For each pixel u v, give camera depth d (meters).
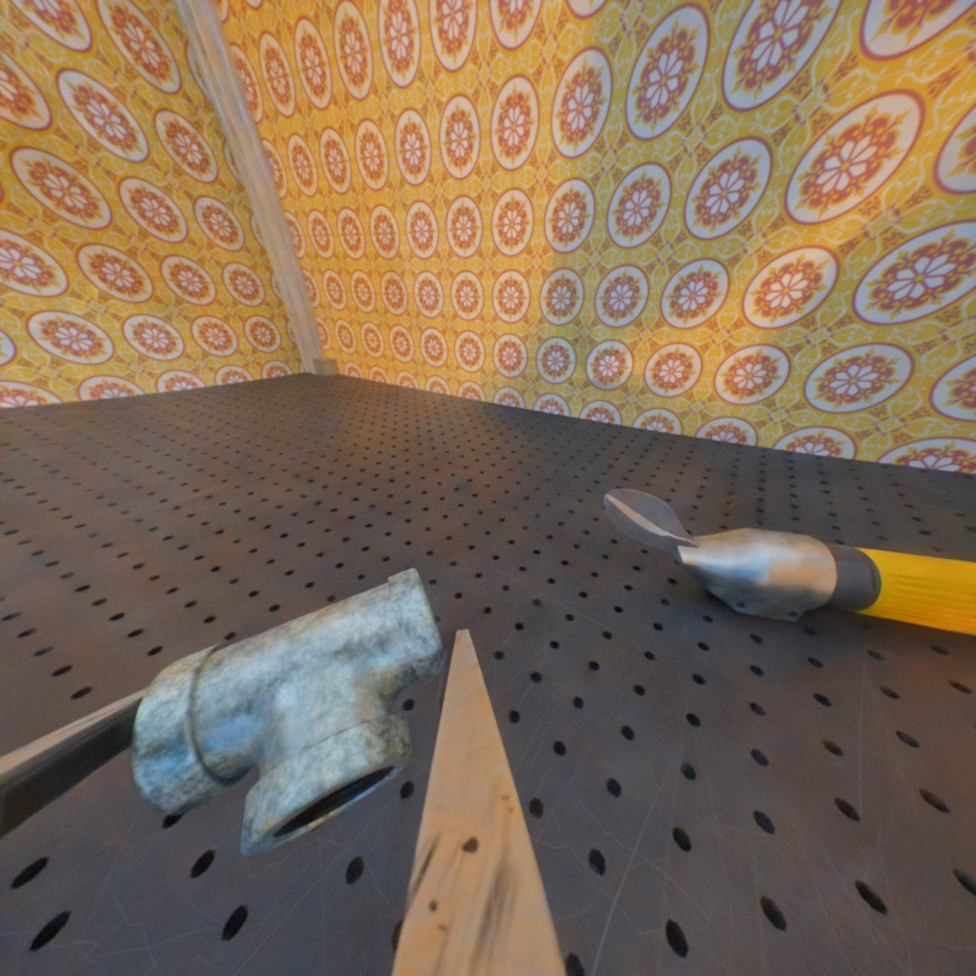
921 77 0.349
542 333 0.583
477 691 0.064
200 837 0.157
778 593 0.224
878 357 0.411
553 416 0.618
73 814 0.168
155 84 0.652
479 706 0.059
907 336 0.397
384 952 0.132
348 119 0.615
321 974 0.130
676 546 0.243
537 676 0.210
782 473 0.425
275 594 0.263
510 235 0.548
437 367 0.730
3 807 0.065
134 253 0.658
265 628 0.238
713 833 0.155
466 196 0.560
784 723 0.190
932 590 0.218
